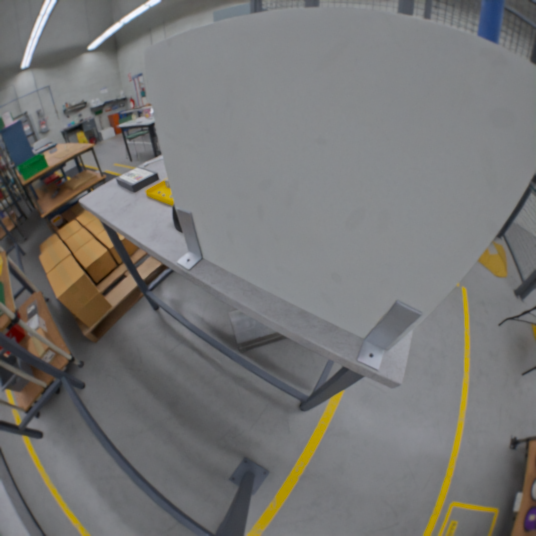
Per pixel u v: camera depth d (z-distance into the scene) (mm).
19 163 1275
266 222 293
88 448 701
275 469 749
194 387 1016
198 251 446
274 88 167
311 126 177
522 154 81
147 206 621
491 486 440
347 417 906
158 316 1301
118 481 623
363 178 183
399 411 892
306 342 348
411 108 120
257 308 381
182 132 262
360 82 128
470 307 1308
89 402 877
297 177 223
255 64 157
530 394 723
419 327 1232
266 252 334
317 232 256
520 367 887
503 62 52
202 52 166
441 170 136
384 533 461
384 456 743
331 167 194
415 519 473
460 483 532
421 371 1029
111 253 1405
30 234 1997
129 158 3360
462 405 837
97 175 1817
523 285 1253
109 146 4682
